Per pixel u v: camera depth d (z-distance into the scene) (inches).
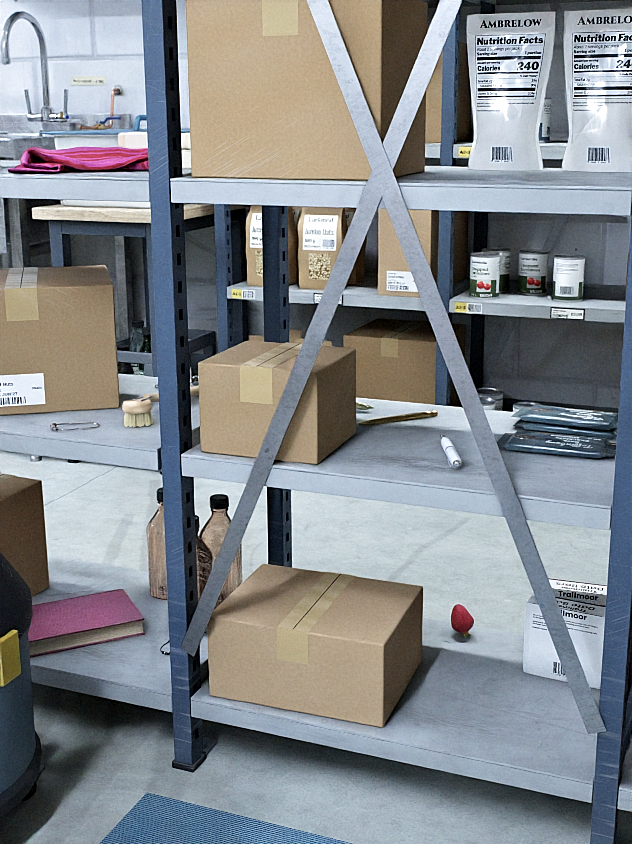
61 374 69.76
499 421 68.06
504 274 114.43
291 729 63.71
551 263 122.05
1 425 67.44
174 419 61.57
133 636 73.46
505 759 59.45
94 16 135.51
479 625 85.86
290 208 118.55
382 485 57.82
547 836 60.99
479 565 97.09
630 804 56.93
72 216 116.45
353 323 132.50
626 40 59.89
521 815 62.81
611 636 55.08
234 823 61.88
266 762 68.05
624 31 60.03
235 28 55.53
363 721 62.81
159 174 58.26
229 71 56.19
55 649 71.49
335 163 55.42
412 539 103.03
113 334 69.86
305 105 55.24
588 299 110.82
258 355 62.58
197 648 64.78
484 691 66.38
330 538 103.39
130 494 115.53
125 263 139.39
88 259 144.16
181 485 62.52
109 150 67.47
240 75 56.04
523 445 61.75
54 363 69.49
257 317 137.07
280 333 73.36
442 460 60.62
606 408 123.60
